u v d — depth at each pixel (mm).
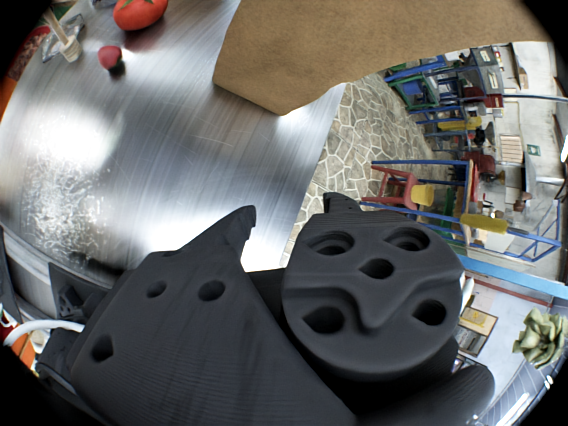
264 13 53
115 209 112
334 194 84
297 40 69
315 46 70
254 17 57
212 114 141
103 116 91
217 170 152
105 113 91
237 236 74
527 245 1340
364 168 1589
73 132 75
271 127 169
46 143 56
